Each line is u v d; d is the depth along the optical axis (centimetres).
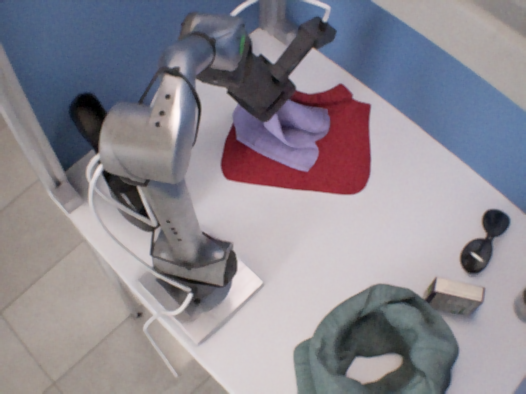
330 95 111.1
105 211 102.1
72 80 91.3
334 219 101.6
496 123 93.5
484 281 95.9
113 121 50.2
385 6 11.3
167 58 53.9
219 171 106.0
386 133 110.2
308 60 118.6
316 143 108.1
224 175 105.2
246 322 92.9
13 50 77.1
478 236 100.0
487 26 9.6
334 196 103.7
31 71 82.8
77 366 163.5
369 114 111.5
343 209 102.5
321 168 105.6
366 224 101.1
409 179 105.4
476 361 89.3
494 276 96.3
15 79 76.1
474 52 10.3
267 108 91.3
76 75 91.2
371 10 98.9
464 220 101.5
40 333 168.0
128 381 161.9
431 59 95.8
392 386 86.1
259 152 106.8
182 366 164.4
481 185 104.9
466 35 10.1
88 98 93.6
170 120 50.0
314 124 105.5
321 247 99.1
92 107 94.7
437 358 80.0
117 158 50.6
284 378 88.5
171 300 92.8
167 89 51.5
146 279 94.5
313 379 83.5
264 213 102.1
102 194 74.1
